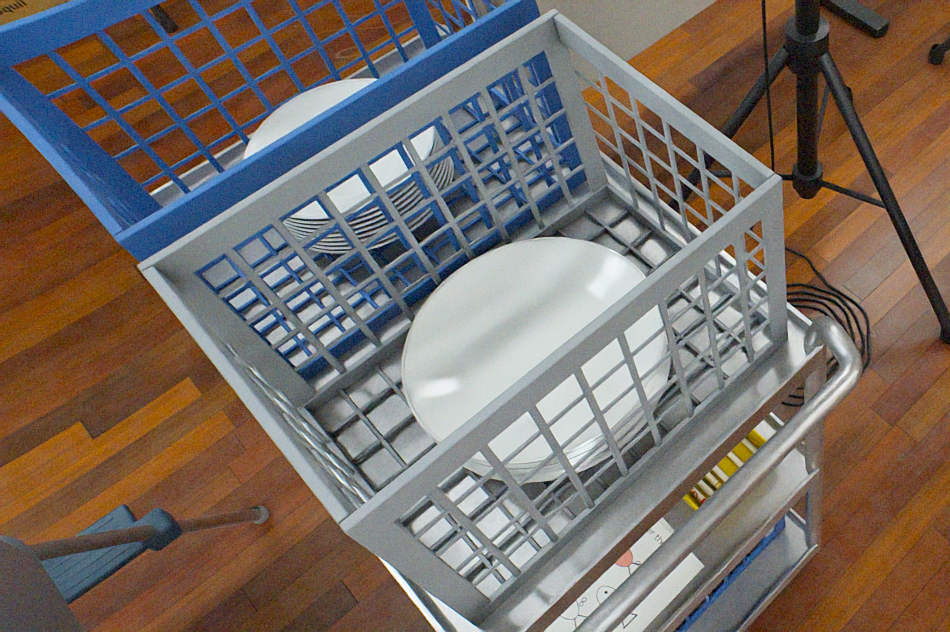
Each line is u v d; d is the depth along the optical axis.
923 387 1.843
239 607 1.619
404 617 1.606
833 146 2.211
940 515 1.696
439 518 0.643
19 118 0.766
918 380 1.852
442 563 0.682
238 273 0.995
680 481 0.843
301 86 1.057
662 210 1.036
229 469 1.764
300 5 2.516
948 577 1.633
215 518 1.554
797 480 1.221
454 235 0.966
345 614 1.610
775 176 0.725
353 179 0.980
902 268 2.008
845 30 2.440
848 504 1.709
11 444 1.802
